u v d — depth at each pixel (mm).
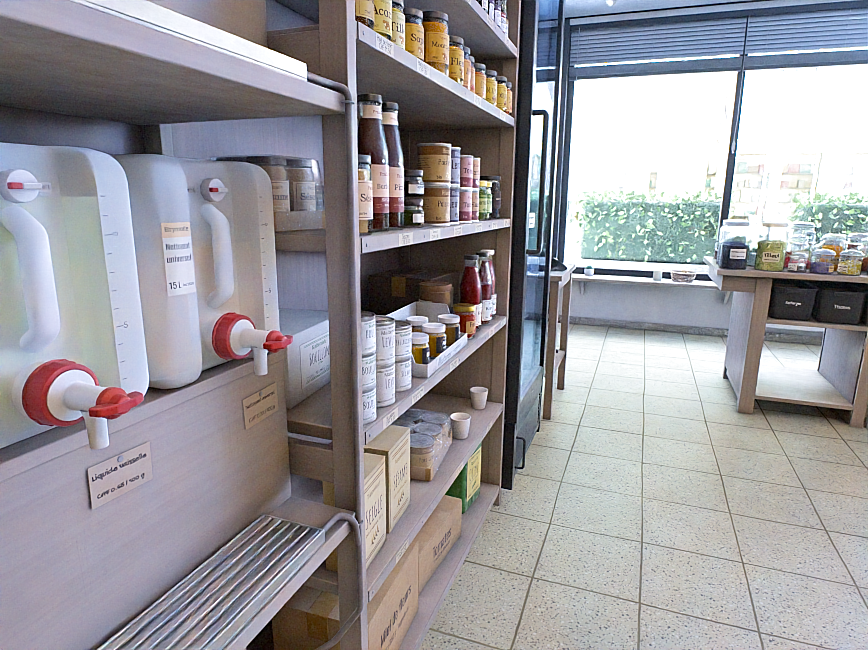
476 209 1434
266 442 867
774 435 2595
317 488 1320
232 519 806
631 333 4585
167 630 620
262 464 862
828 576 1607
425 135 1794
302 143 1320
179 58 487
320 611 1079
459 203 1340
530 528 1845
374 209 927
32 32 386
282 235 877
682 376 3467
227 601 668
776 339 4351
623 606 1489
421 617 1332
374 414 950
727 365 3312
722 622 1431
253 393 826
